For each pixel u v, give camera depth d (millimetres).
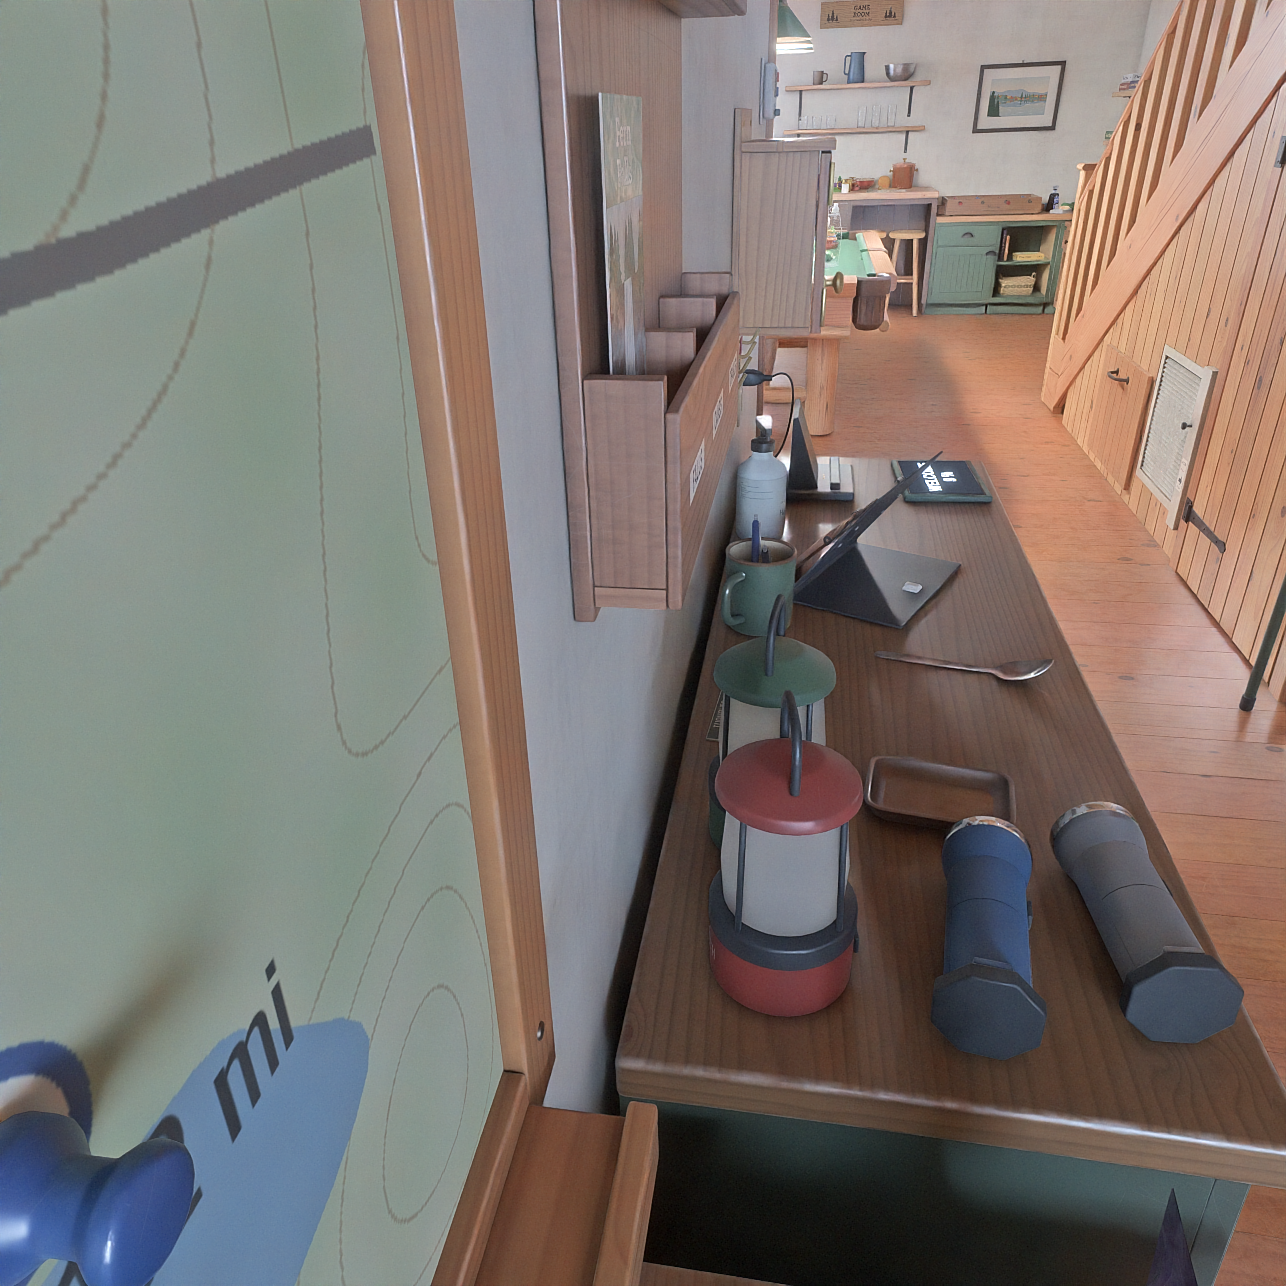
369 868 256
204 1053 188
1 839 137
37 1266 136
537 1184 371
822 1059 631
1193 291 3499
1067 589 3343
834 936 639
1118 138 4475
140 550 161
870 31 7679
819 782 601
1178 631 3055
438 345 262
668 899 763
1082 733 956
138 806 164
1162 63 3988
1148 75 4159
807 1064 628
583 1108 632
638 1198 355
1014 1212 655
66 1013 151
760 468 1363
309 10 207
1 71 131
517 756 354
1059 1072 620
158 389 164
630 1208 352
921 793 866
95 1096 159
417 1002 296
